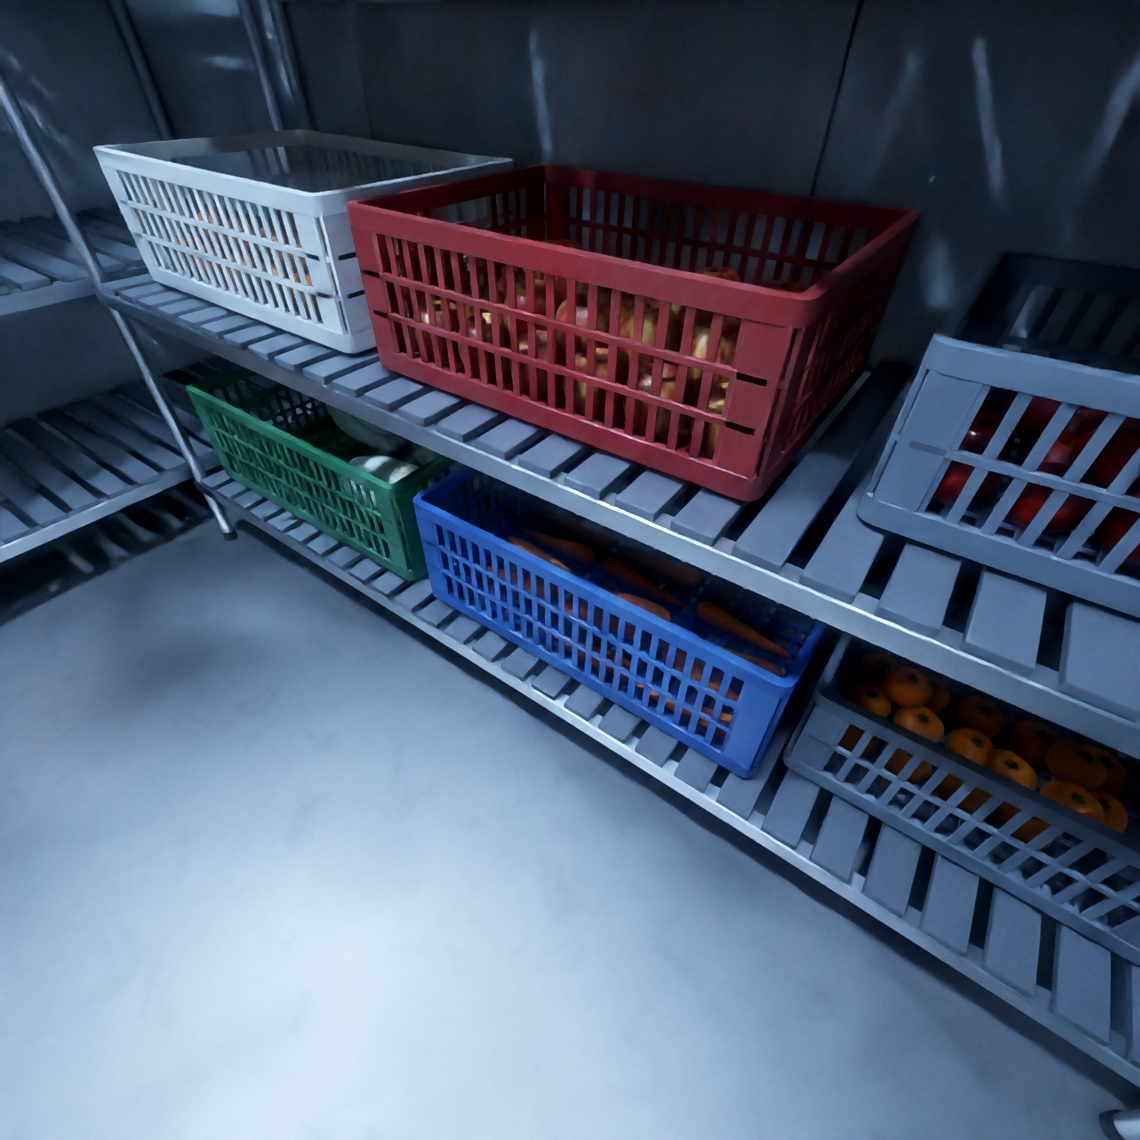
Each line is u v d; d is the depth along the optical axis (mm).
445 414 704
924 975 771
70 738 1012
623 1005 741
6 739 1010
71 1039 715
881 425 876
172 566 1338
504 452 627
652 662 747
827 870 700
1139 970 627
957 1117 673
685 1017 733
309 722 1038
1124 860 563
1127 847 553
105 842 884
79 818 911
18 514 1473
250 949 783
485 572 868
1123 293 558
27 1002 742
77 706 1060
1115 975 776
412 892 835
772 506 557
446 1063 699
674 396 532
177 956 777
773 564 499
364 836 892
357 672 1121
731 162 804
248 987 752
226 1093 679
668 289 478
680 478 591
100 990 750
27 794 939
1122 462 470
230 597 1267
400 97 1054
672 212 885
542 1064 699
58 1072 694
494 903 825
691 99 792
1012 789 593
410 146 977
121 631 1192
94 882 843
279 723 1036
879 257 550
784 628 978
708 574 1056
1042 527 448
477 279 593
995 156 655
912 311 776
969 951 646
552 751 1001
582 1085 686
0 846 880
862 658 878
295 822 907
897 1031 727
